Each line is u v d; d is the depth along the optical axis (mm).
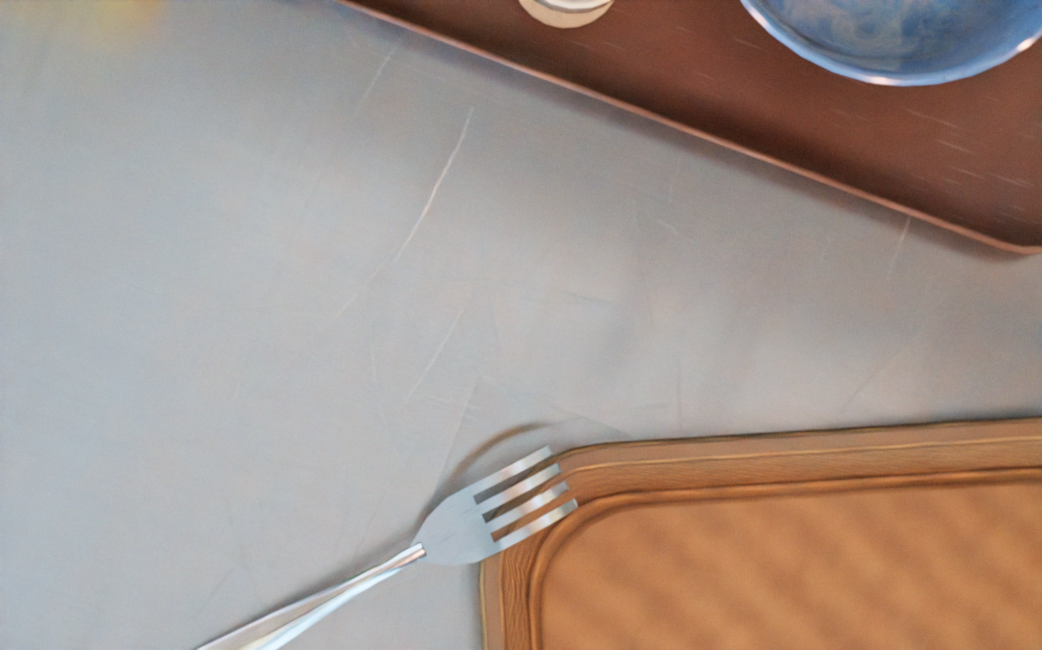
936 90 781
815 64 780
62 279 766
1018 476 770
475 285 773
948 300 781
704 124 765
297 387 767
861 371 778
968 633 767
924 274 781
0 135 769
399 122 776
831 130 778
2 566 758
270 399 767
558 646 760
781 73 779
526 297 774
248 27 776
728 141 759
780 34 713
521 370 772
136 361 765
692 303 776
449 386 770
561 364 773
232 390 766
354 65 777
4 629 757
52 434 762
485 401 770
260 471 765
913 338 779
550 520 674
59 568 759
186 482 763
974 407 779
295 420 767
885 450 696
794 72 779
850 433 692
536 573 758
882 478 765
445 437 769
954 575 768
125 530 761
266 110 774
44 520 760
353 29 777
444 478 768
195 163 771
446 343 771
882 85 780
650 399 773
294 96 775
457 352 771
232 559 762
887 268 781
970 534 769
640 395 773
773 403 775
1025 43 717
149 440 764
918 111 780
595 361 773
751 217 780
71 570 759
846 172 771
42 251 766
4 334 764
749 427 774
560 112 779
